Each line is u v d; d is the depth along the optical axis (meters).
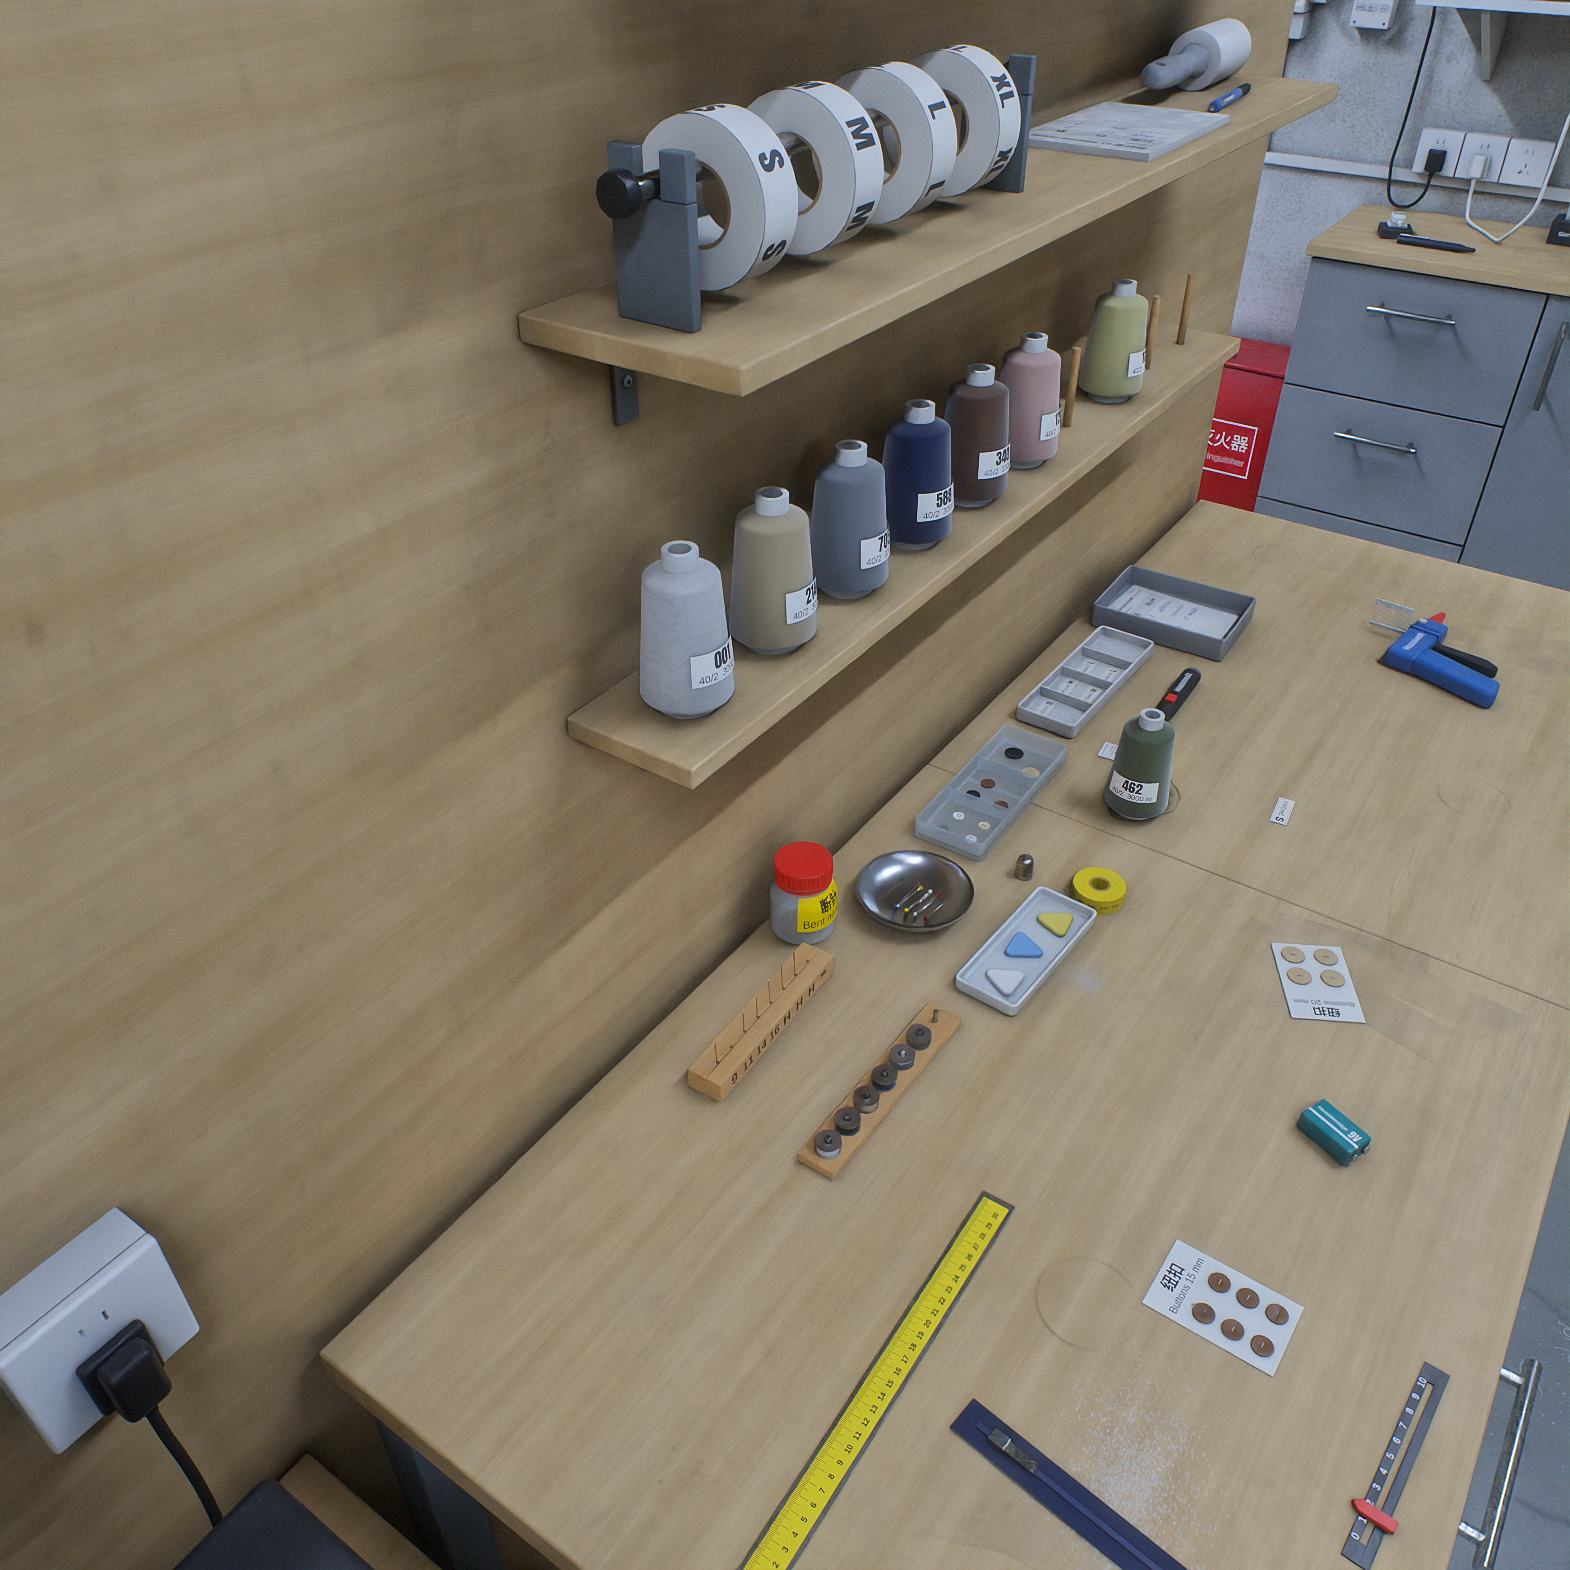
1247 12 1.425
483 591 0.752
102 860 0.605
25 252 0.487
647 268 0.666
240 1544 0.654
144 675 0.590
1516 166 2.705
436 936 0.824
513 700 0.807
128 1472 0.759
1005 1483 0.784
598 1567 0.747
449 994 0.855
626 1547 0.756
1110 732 1.421
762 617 0.890
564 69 0.669
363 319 0.621
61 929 0.599
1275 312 3.158
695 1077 1.017
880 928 1.174
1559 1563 1.486
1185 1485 0.783
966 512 1.101
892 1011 1.093
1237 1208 0.938
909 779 1.379
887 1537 0.760
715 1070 1.016
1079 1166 0.968
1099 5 1.132
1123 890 1.190
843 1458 0.795
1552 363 2.474
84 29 0.477
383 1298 0.883
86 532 0.544
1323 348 2.739
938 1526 0.765
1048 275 1.235
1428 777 1.354
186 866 0.645
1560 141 2.447
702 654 0.818
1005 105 0.822
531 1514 0.770
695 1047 1.062
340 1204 0.836
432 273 0.645
